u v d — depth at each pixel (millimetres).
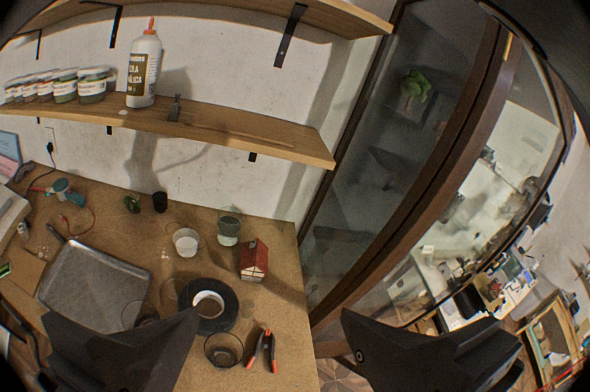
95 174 544
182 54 404
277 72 471
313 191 698
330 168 400
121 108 321
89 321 228
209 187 644
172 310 364
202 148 564
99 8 224
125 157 535
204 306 406
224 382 273
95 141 477
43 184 389
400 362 53
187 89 460
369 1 367
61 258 278
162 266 443
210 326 340
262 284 513
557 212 1373
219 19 369
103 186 552
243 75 464
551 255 1328
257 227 684
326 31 417
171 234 535
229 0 298
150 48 283
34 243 241
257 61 448
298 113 541
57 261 260
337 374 934
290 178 659
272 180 656
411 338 60
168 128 314
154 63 314
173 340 64
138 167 564
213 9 350
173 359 60
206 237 577
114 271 361
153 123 306
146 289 355
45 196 367
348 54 456
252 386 283
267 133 397
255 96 500
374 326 77
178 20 347
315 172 656
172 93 458
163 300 373
